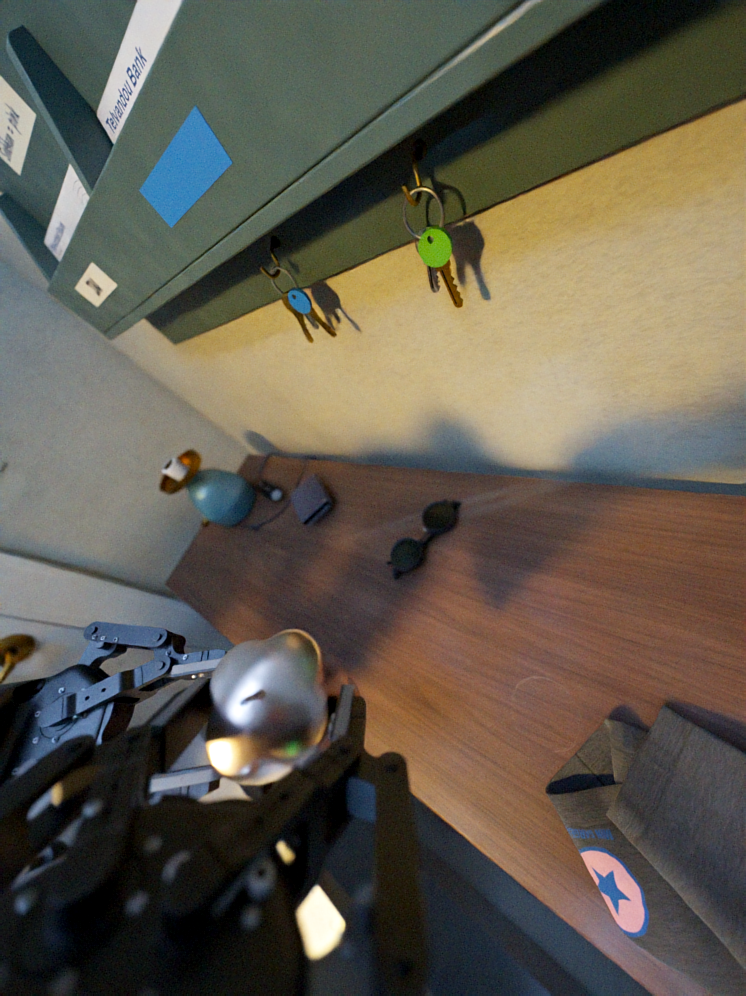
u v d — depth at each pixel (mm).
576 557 363
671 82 145
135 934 70
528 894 670
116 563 755
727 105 151
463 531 450
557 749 293
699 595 297
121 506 748
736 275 201
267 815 91
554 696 312
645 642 299
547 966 592
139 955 67
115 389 711
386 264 287
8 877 94
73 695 188
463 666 365
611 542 354
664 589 311
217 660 203
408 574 459
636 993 555
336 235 270
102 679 202
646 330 249
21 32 226
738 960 187
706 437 310
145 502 785
